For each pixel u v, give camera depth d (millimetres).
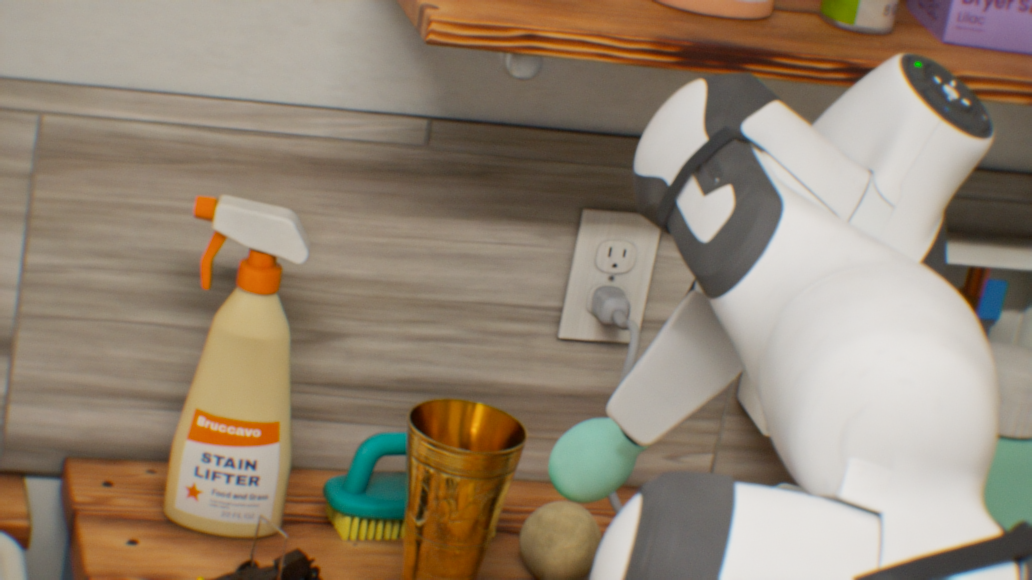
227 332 1983
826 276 1229
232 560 2003
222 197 1967
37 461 2116
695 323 1588
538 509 2051
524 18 1845
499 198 2125
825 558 1092
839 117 1522
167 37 2014
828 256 1249
